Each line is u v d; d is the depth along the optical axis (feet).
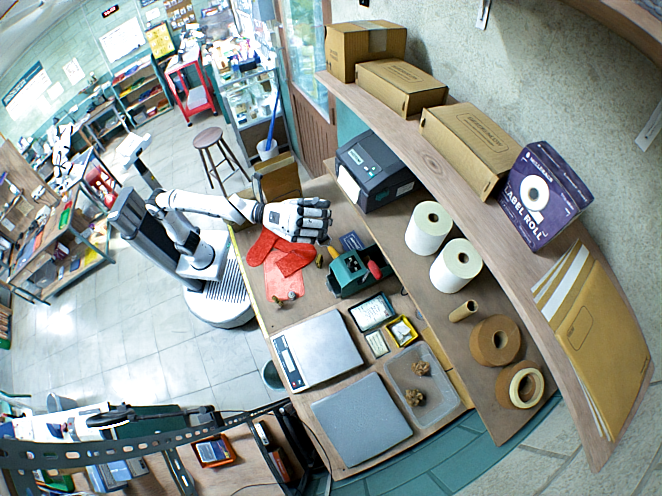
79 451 0.398
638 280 0.679
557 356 0.710
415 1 1.319
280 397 4.847
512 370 1.438
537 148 0.796
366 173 2.110
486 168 0.988
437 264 1.858
